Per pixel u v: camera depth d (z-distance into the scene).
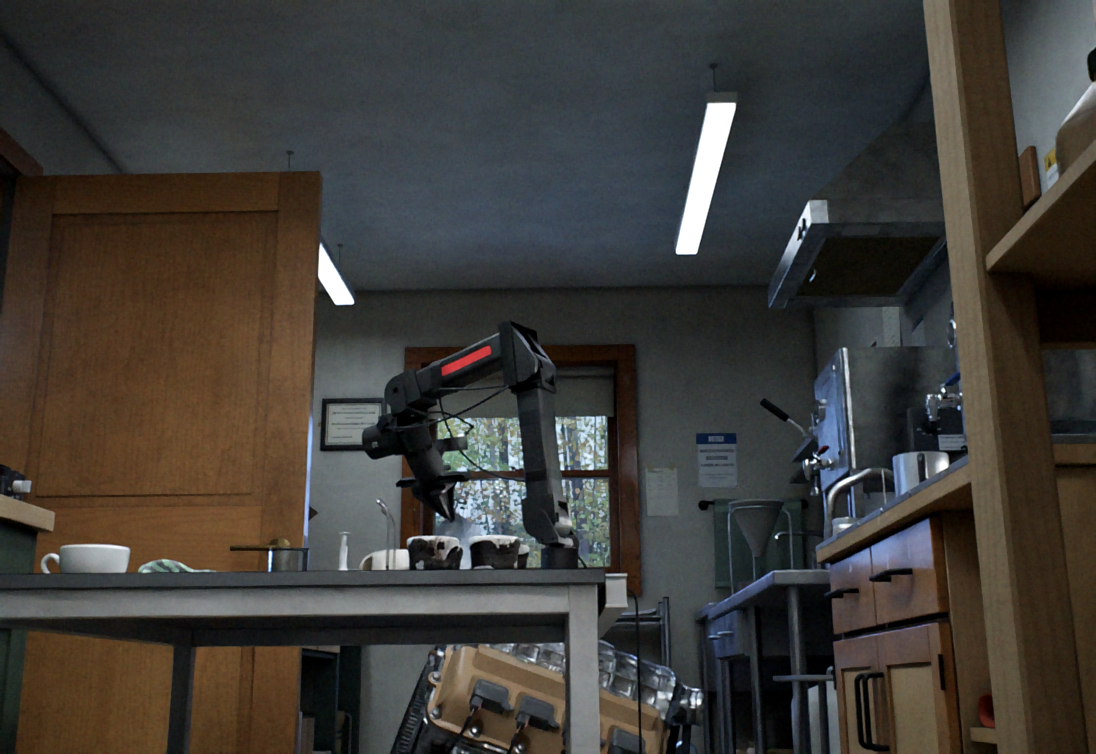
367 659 5.167
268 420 3.258
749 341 5.507
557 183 4.430
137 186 3.443
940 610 1.737
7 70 3.428
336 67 3.591
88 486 3.223
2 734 2.103
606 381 5.552
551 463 1.992
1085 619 1.364
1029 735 0.716
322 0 3.242
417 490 2.168
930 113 3.680
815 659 4.332
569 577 1.535
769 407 3.736
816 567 4.486
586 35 3.429
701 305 5.556
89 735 3.056
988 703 1.690
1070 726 0.715
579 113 3.893
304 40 3.440
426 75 3.643
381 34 3.413
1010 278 0.789
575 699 1.506
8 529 2.136
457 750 3.241
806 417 5.411
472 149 4.144
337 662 4.610
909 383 3.184
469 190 4.484
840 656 2.379
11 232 3.413
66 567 1.817
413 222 4.785
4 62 3.410
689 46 3.493
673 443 5.390
